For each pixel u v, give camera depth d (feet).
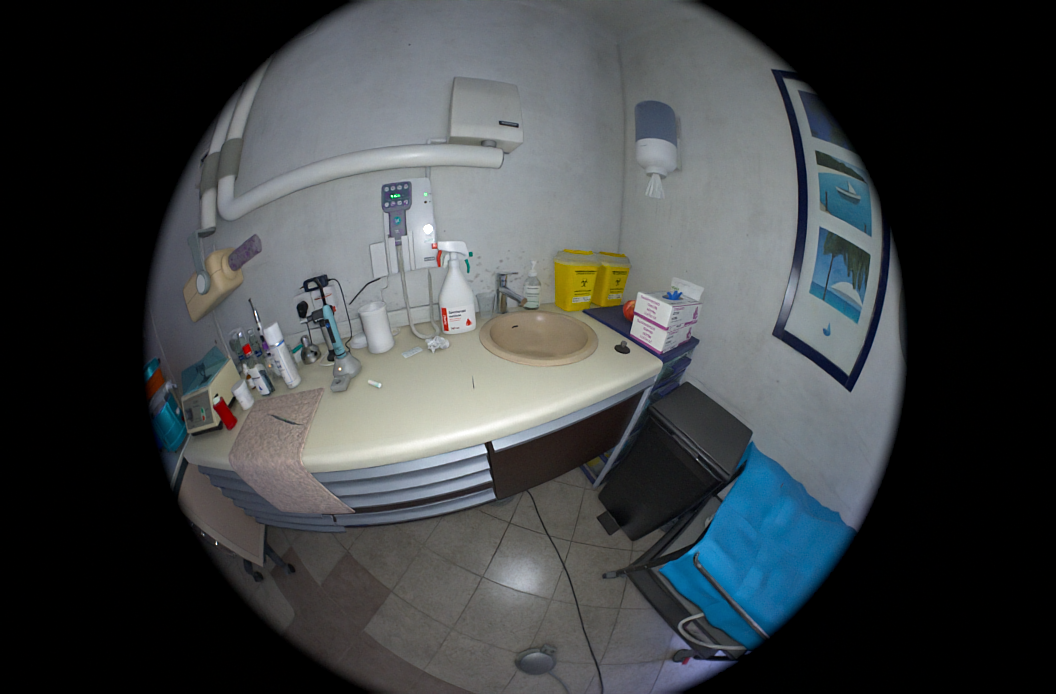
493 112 1.310
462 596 1.445
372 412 1.119
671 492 1.595
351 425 0.996
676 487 1.544
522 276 2.673
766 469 0.853
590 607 1.300
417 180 1.556
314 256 1.463
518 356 1.726
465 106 1.190
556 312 2.649
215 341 0.820
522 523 2.572
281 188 0.692
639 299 1.900
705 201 1.602
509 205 2.177
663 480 1.709
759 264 1.260
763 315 1.336
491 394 1.368
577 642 0.803
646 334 1.890
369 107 0.927
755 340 1.463
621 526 2.333
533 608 1.359
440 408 1.227
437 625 0.943
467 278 2.392
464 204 1.978
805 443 0.759
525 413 1.240
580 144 2.054
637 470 2.072
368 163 1.072
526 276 2.696
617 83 1.569
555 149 1.998
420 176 1.634
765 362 1.359
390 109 1.059
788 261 0.929
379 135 1.189
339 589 0.854
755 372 1.481
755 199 1.035
